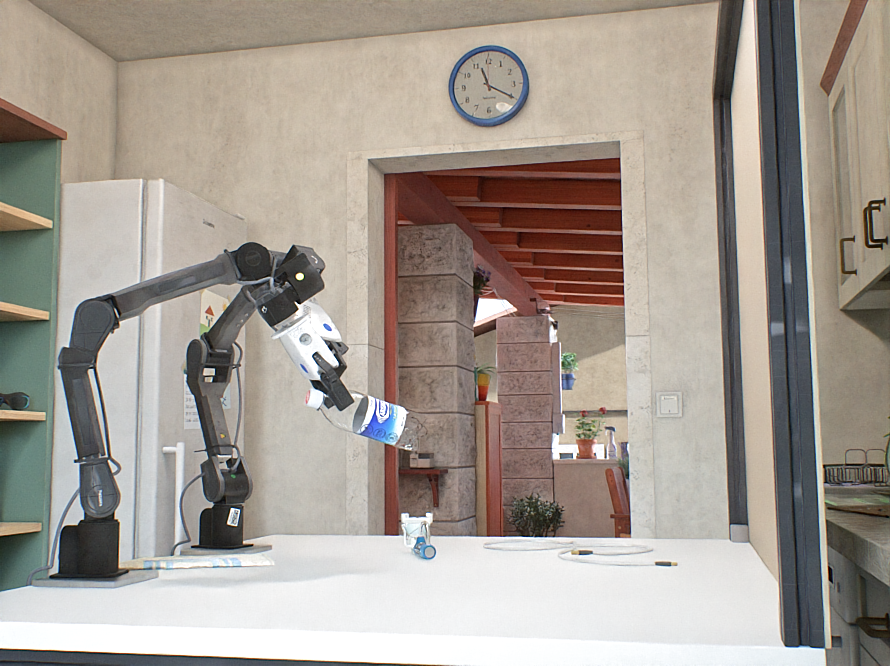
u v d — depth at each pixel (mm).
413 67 3747
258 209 3822
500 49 3633
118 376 2902
